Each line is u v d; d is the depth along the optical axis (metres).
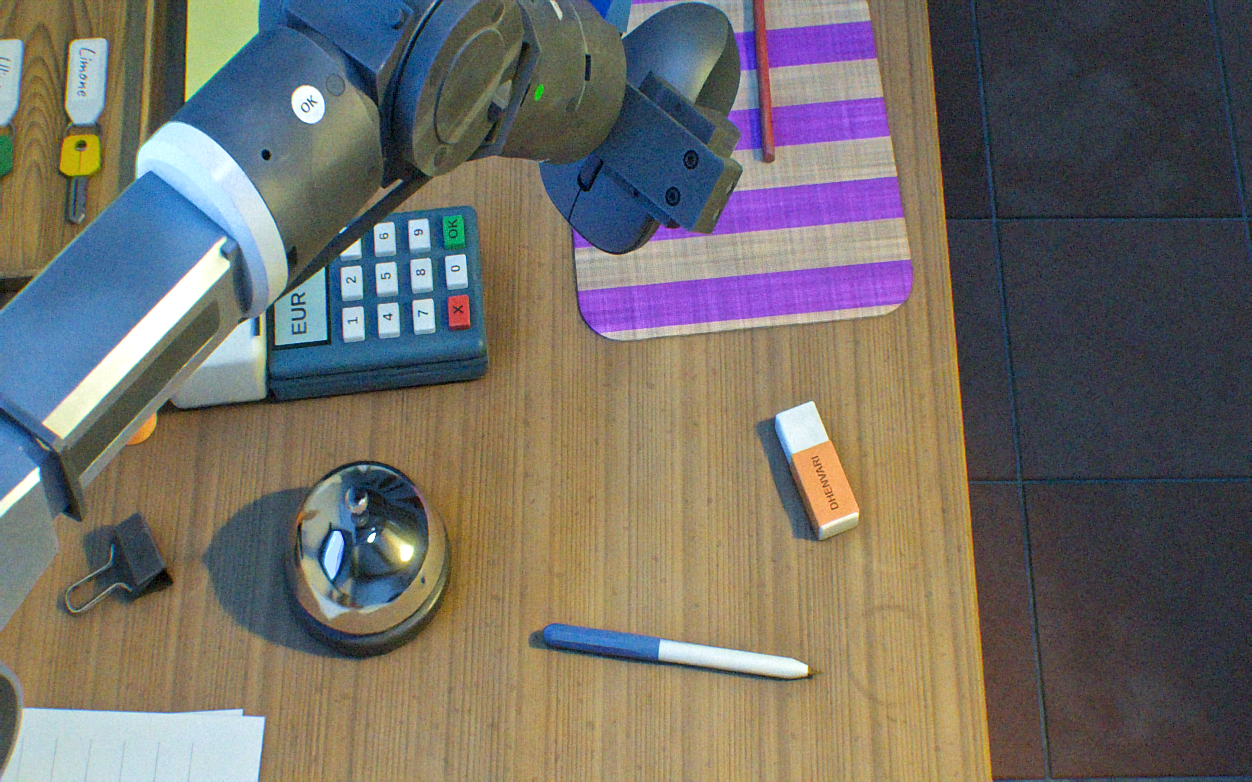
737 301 1.190
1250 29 2.257
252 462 1.149
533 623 1.104
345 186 0.700
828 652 1.095
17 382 0.644
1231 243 2.134
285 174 0.682
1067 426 2.040
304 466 1.148
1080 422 2.042
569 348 1.180
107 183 1.228
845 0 1.287
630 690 1.087
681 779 1.065
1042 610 1.953
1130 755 1.888
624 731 1.077
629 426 1.157
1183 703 1.910
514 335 1.184
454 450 1.151
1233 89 2.221
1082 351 2.078
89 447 0.655
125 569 1.112
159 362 0.667
